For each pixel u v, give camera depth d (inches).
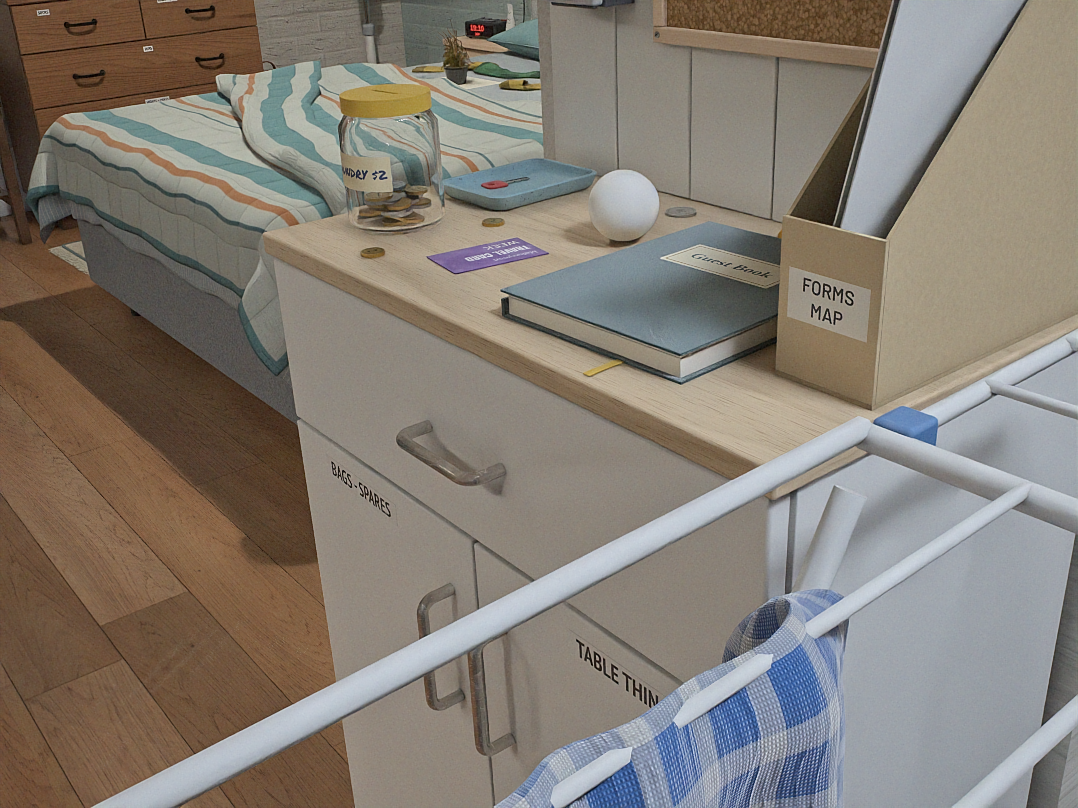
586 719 33.03
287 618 77.51
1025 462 30.70
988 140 25.21
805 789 15.48
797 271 26.24
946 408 21.85
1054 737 13.63
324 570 46.33
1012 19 25.15
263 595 80.12
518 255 36.91
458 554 36.39
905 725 31.21
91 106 162.41
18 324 132.16
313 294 39.26
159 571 83.52
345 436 40.68
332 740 66.43
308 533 87.37
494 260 36.55
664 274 32.27
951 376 27.20
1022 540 32.10
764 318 28.89
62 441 103.77
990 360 27.93
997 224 26.53
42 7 154.57
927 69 24.10
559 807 13.07
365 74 137.45
